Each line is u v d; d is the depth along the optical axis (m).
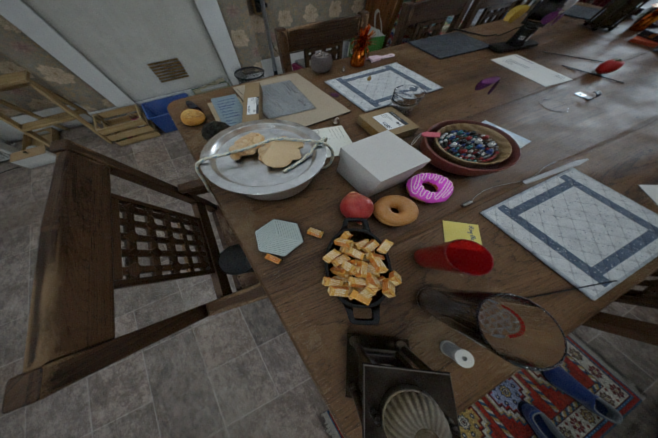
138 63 1.305
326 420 0.757
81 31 1.080
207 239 0.582
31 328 0.202
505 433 0.733
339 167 0.444
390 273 0.311
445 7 0.774
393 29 1.649
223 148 0.388
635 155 0.482
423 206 0.420
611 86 0.626
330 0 1.600
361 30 0.607
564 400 0.774
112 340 0.243
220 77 1.601
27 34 0.997
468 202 0.413
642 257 0.355
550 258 0.357
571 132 0.525
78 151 0.343
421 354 0.294
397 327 0.312
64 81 1.242
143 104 1.527
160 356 0.869
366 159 0.359
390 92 0.621
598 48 0.750
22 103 1.396
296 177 0.333
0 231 1.184
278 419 0.764
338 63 0.725
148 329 0.288
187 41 1.306
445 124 0.481
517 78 0.657
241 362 0.854
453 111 0.577
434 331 0.308
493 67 0.692
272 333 0.905
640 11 0.846
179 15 1.180
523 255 0.365
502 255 0.366
